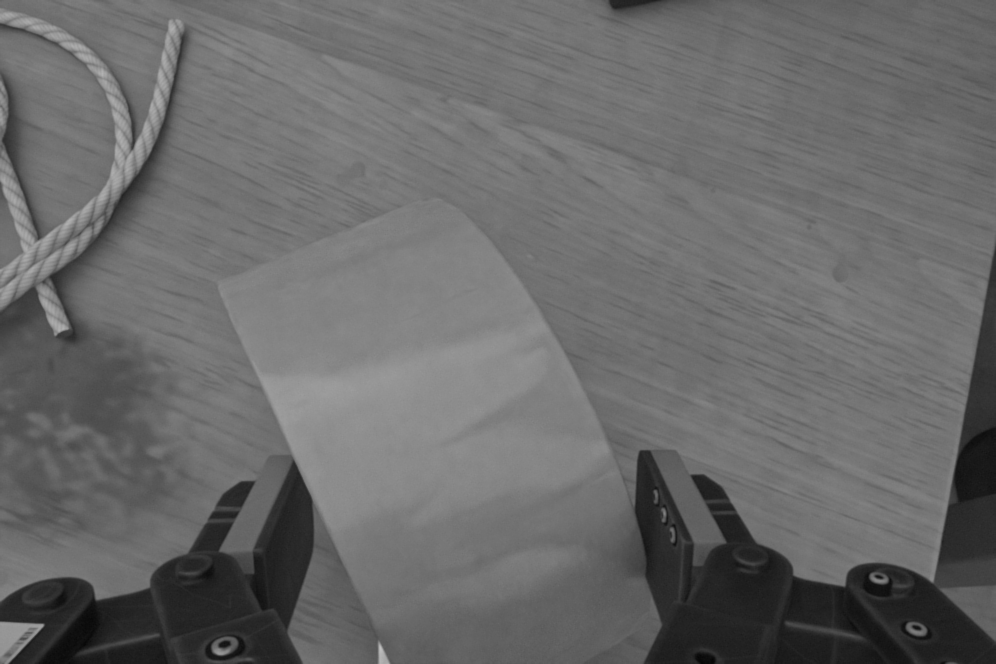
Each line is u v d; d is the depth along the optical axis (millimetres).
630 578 159
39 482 254
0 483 254
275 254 282
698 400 272
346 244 172
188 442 260
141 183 288
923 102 313
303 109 301
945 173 304
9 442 258
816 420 271
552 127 303
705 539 131
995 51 322
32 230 276
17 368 264
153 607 118
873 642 112
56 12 309
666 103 308
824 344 280
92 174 289
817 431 270
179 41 303
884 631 109
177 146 294
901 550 259
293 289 161
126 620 118
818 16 324
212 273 279
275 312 156
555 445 147
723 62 315
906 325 284
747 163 301
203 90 301
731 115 308
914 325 284
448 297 155
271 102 301
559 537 148
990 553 378
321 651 242
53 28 300
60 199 285
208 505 254
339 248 171
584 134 302
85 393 263
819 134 307
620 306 281
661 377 274
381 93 304
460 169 296
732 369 276
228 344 271
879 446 269
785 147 304
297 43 310
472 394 146
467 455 144
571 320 279
